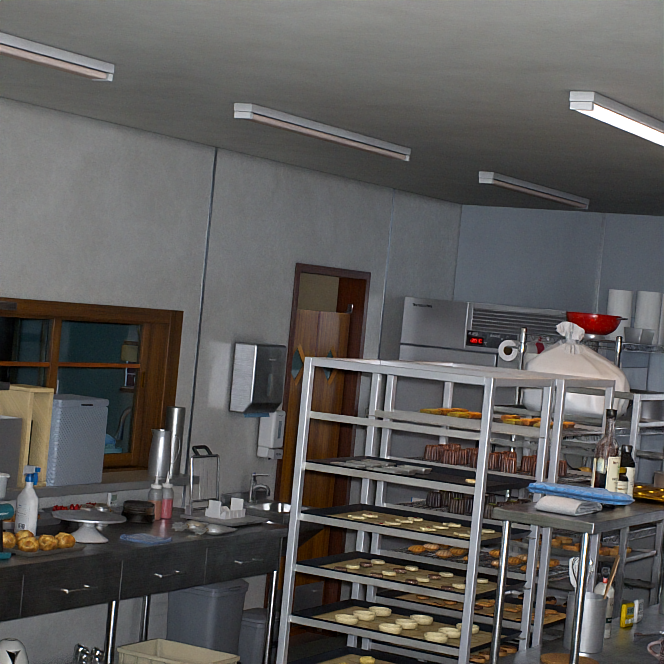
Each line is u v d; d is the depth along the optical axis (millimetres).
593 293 9741
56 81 5777
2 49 4732
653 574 6604
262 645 8122
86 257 7022
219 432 8038
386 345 9468
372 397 5417
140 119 6822
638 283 9610
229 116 6384
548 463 5409
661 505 5180
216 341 7943
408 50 4352
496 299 10041
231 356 8070
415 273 9702
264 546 7080
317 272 8691
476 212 10123
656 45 3923
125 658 7076
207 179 7753
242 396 8044
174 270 7589
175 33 4437
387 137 6610
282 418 8353
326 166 8292
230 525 7003
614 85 4628
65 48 4927
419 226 9692
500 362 9150
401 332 9455
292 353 8545
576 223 9806
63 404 6613
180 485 7343
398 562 5333
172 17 4180
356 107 5709
